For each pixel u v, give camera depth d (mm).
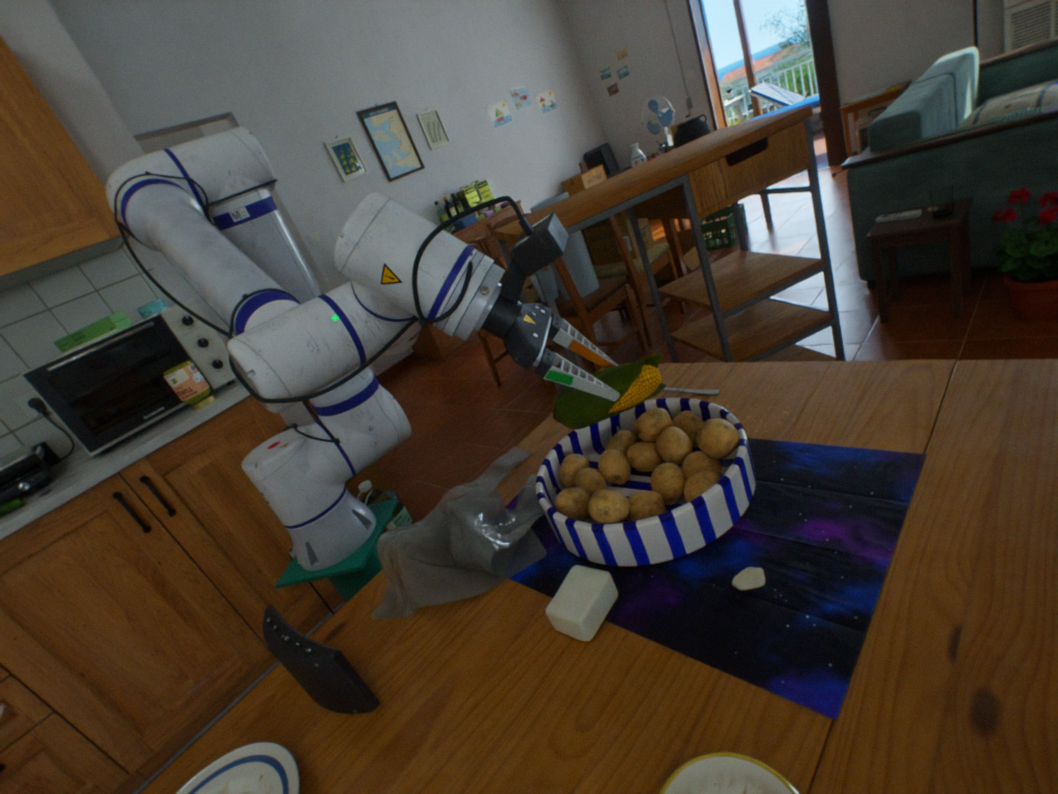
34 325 1764
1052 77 3062
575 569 592
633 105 5956
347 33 4184
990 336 1921
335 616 745
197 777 564
